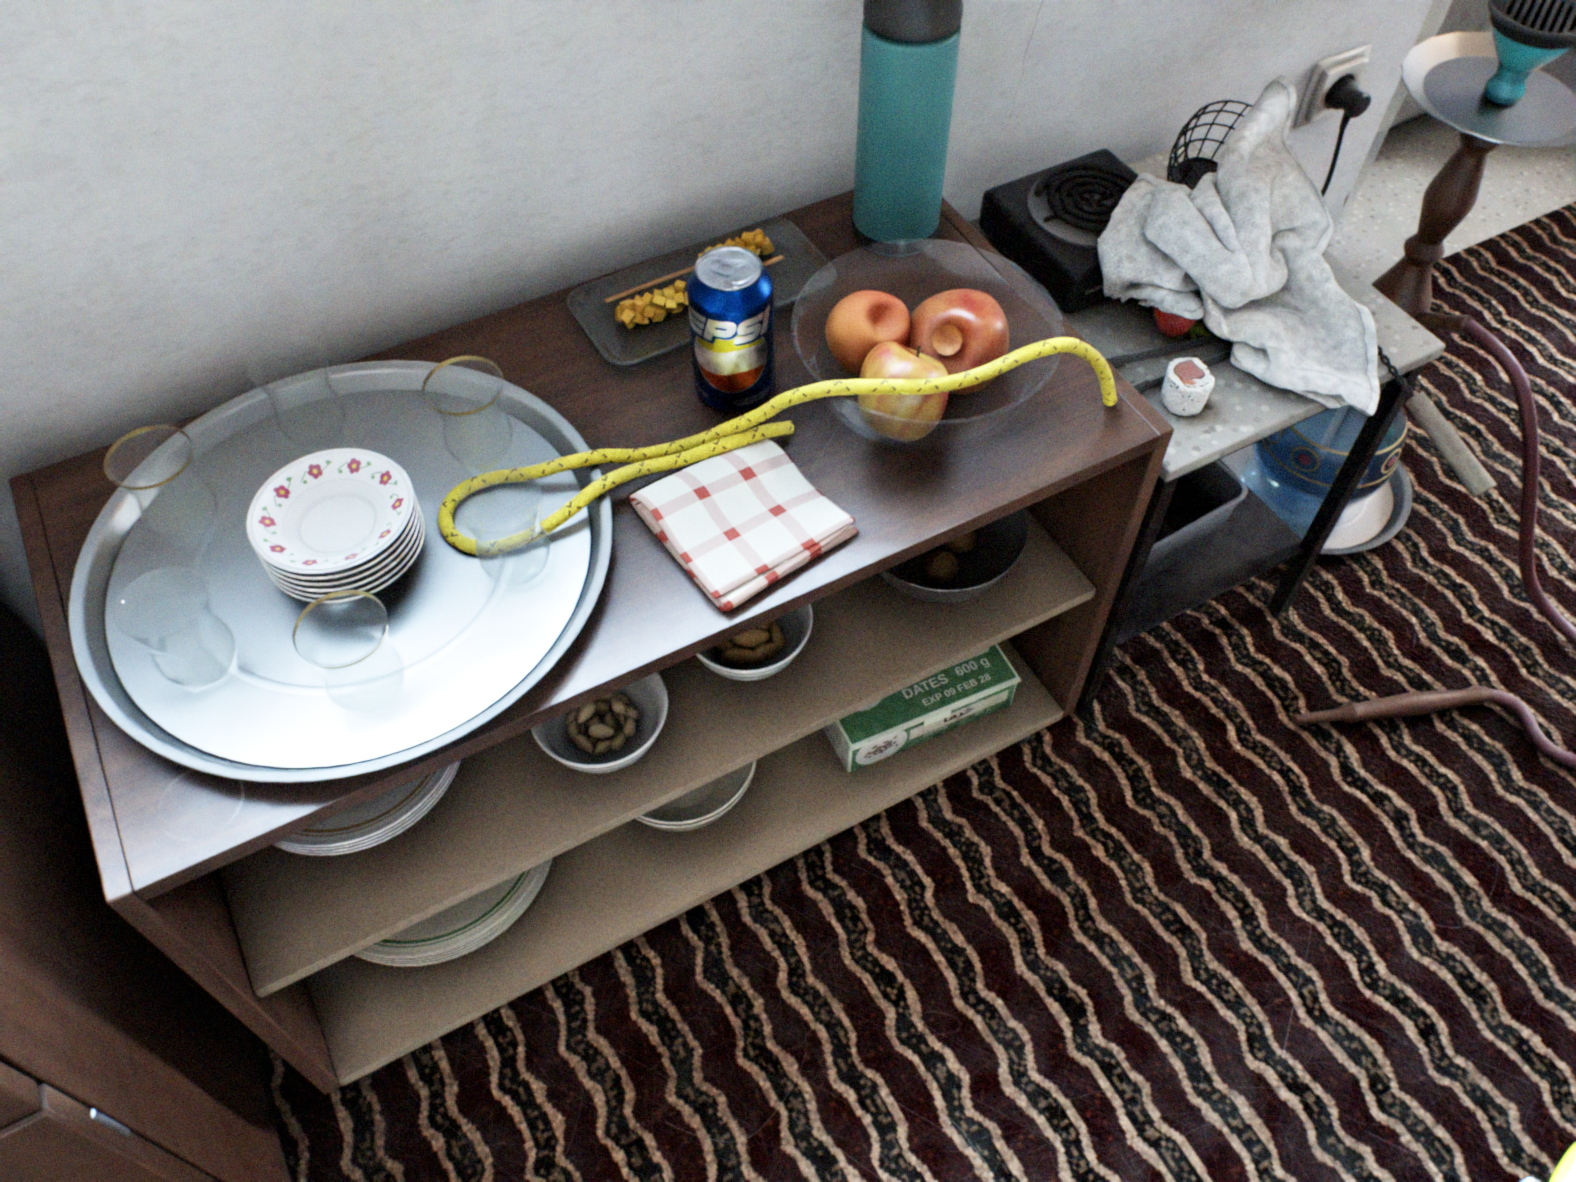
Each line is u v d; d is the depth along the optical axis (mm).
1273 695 1400
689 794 1216
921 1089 1149
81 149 809
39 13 742
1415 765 1348
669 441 952
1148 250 1094
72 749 794
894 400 881
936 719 1231
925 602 1120
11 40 745
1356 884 1267
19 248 835
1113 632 1252
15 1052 683
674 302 1020
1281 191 1136
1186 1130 1127
